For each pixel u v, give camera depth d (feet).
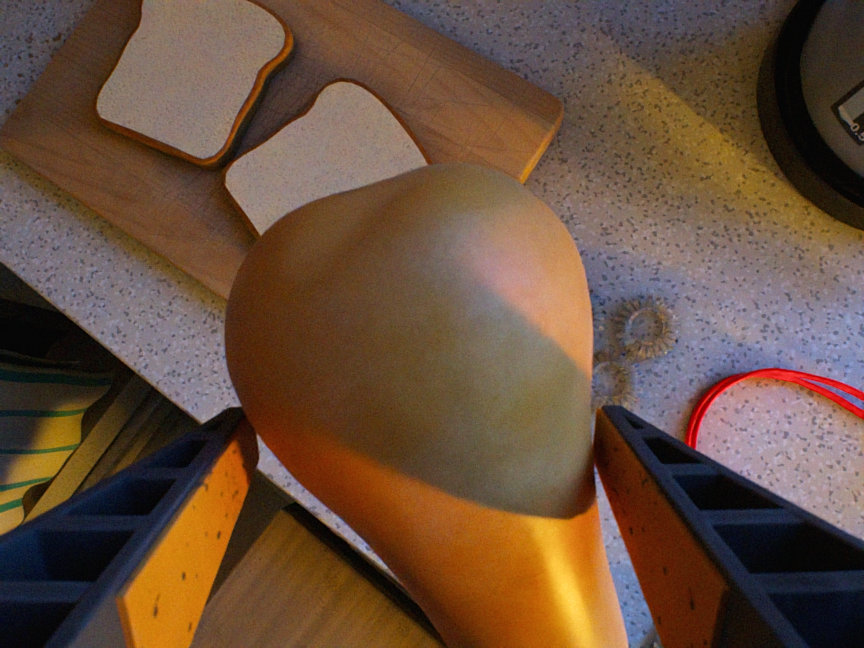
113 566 0.235
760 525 0.269
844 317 1.211
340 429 0.294
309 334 0.290
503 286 0.291
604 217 1.278
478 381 0.288
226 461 0.341
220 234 1.270
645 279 1.252
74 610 0.210
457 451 0.297
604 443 0.385
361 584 1.520
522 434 0.307
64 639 0.197
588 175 1.294
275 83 1.315
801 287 1.226
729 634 0.231
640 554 0.319
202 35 1.298
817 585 0.227
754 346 1.215
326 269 0.295
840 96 1.080
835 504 1.159
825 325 1.211
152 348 1.305
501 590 0.333
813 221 1.245
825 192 1.190
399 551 0.333
